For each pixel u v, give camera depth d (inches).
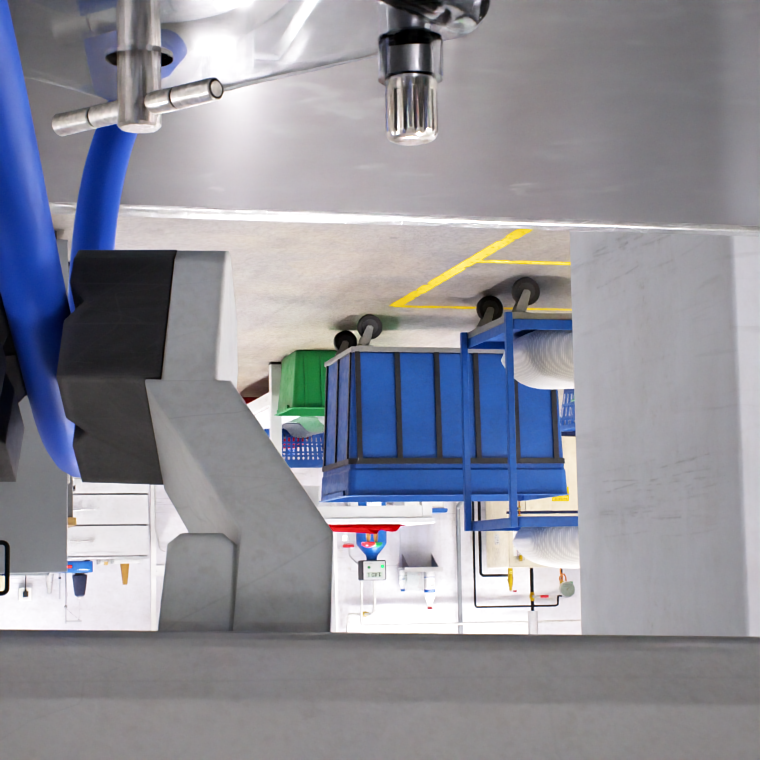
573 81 16.41
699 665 5.24
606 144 18.87
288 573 5.75
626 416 104.56
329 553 5.80
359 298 259.44
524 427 277.55
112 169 10.07
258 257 224.51
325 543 5.82
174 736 5.08
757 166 20.03
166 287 6.55
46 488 200.44
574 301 113.24
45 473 200.60
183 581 5.73
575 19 14.56
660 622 99.38
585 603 110.76
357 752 5.05
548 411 278.84
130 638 5.32
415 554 488.98
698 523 94.60
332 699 5.15
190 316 6.46
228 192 20.93
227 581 5.73
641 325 102.50
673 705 5.14
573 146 18.94
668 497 98.49
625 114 17.64
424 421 274.10
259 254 222.41
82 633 5.35
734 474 90.43
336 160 19.40
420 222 22.67
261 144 18.62
